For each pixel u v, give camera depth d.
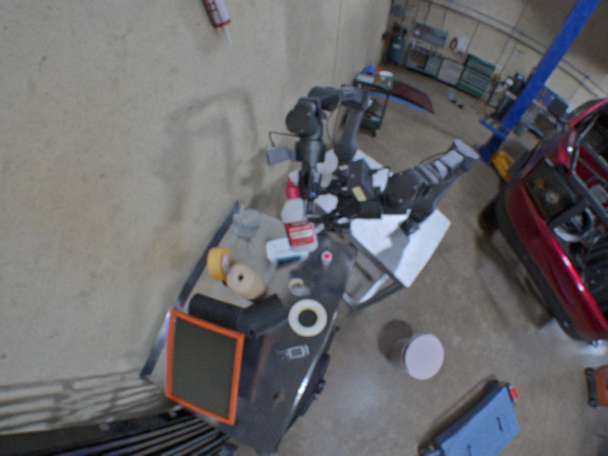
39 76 0.107
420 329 1.425
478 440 0.720
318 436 0.992
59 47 0.112
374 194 0.381
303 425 1.042
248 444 0.424
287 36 0.720
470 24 3.174
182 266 0.715
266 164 1.139
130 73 0.264
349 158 0.810
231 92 0.616
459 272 1.682
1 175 0.103
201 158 0.632
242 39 0.510
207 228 0.816
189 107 0.481
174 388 0.418
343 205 0.416
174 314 0.462
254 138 0.908
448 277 1.659
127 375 0.458
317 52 1.087
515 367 1.104
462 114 3.720
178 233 0.645
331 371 1.277
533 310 1.384
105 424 0.224
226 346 0.450
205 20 0.346
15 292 0.140
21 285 0.153
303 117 0.354
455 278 1.651
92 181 0.286
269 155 0.399
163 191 0.519
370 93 3.639
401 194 0.317
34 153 0.148
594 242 0.935
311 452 0.917
